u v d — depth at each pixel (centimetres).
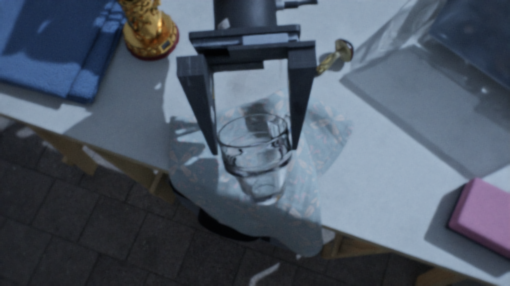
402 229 52.5
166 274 126.4
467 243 51.8
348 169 55.2
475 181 50.7
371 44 61.4
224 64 42.8
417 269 125.3
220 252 128.2
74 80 58.3
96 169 137.8
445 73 59.5
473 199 49.9
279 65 60.6
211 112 41.0
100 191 135.4
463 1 51.5
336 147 55.9
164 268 127.0
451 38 56.7
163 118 58.2
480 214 49.3
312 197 53.2
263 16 39.4
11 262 128.6
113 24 61.5
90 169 132.9
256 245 128.7
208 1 64.5
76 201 134.4
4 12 62.2
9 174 137.9
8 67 58.8
